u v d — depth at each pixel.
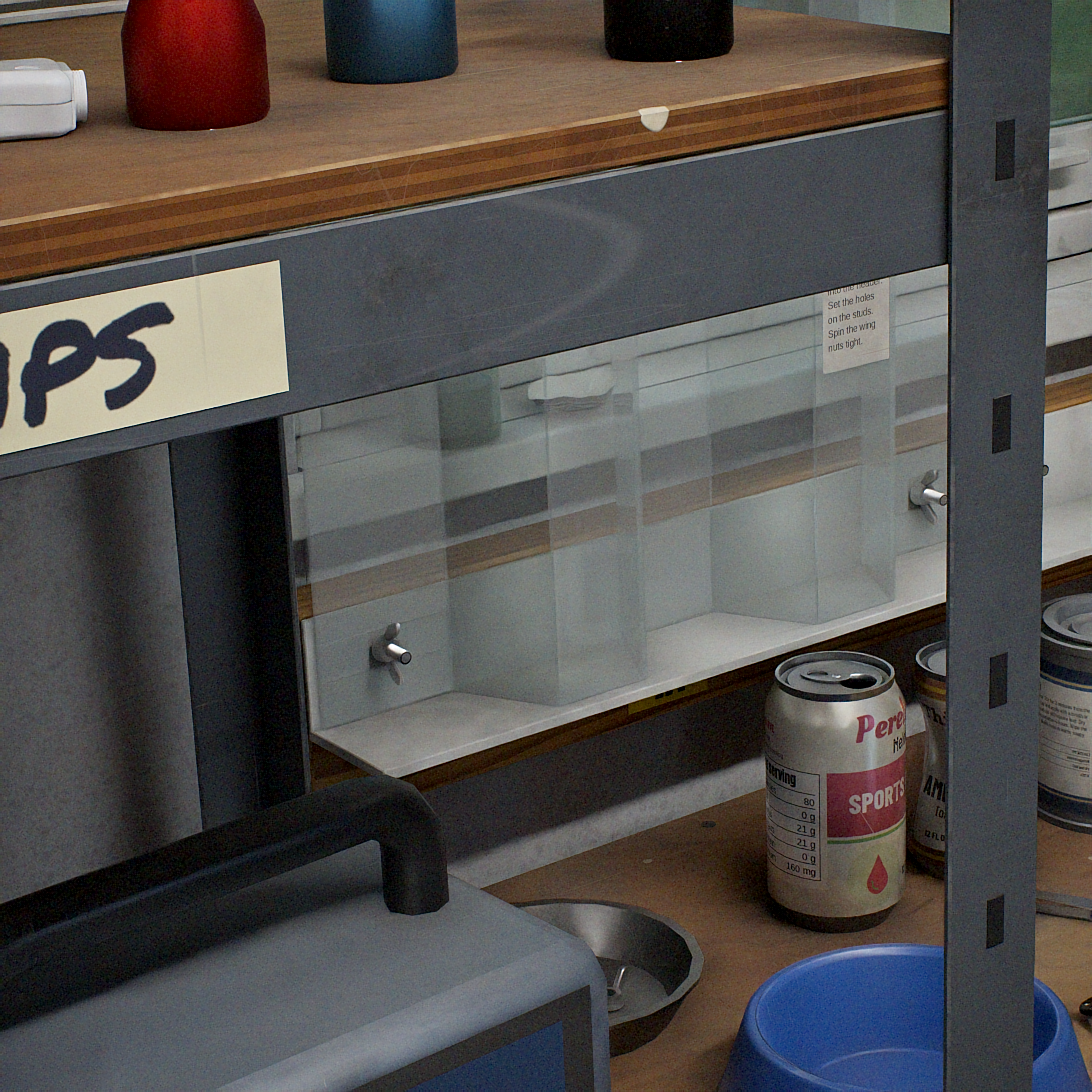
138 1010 0.849
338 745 1.211
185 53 0.653
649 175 0.665
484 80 0.713
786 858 1.283
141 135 0.657
